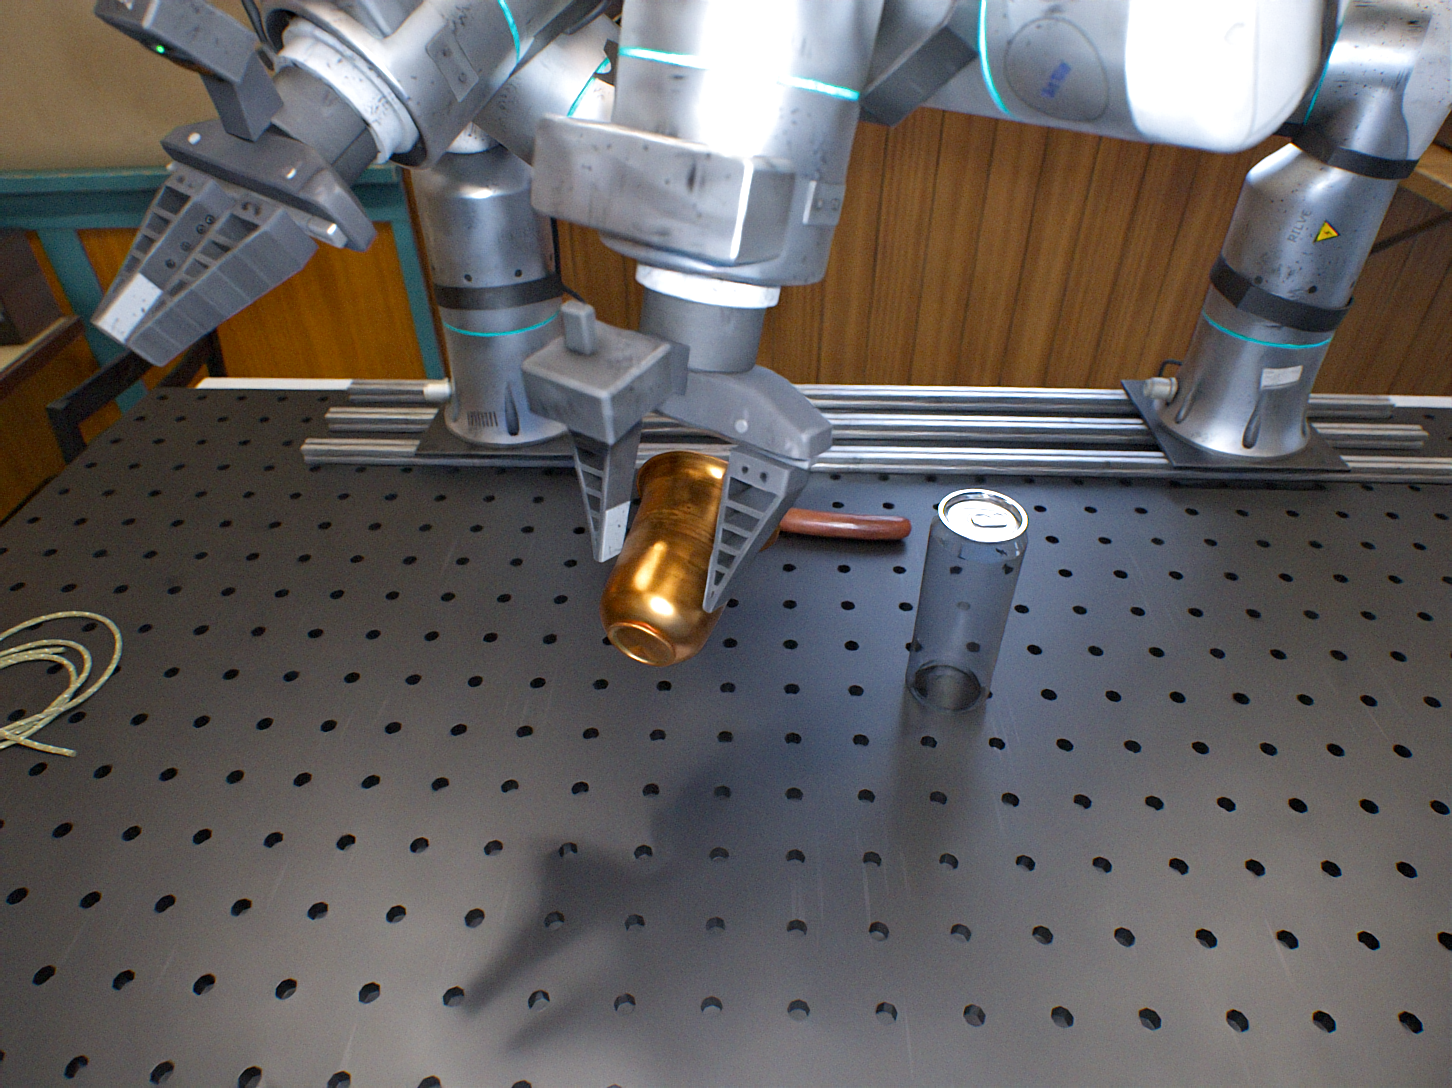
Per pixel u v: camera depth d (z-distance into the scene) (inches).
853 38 12.75
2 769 25.71
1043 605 31.13
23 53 55.99
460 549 33.68
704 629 17.41
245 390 43.41
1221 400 36.16
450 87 16.66
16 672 28.75
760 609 31.03
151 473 37.79
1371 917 22.03
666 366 13.70
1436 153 56.62
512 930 21.97
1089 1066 19.43
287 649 29.57
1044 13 12.16
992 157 61.69
